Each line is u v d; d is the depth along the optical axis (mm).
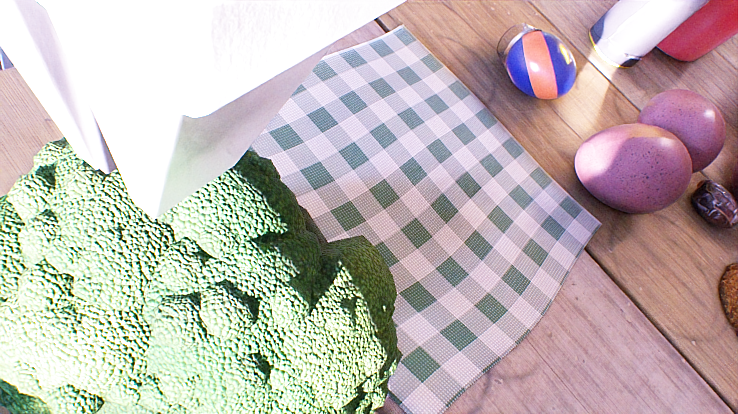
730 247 404
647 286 344
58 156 137
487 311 282
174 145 56
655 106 395
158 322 121
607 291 327
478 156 344
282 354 131
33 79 74
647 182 328
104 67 53
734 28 501
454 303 276
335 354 137
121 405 129
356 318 140
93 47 52
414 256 282
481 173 337
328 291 139
